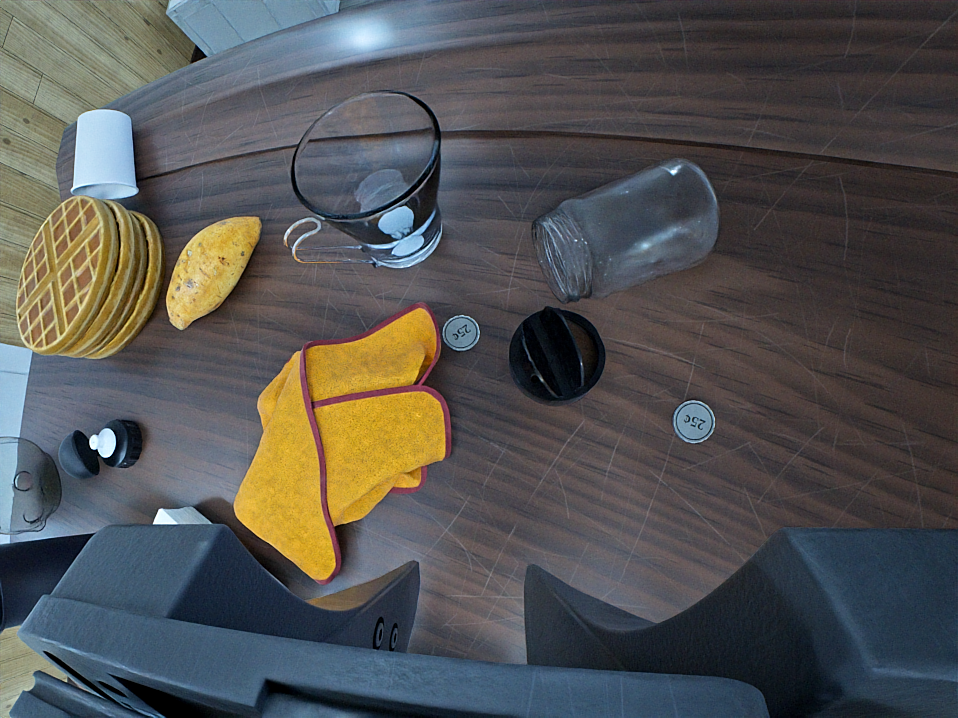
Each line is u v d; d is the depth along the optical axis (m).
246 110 0.272
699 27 0.090
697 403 0.152
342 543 0.299
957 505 0.074
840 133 0.076
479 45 0.157
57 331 0.369
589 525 0.198
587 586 0.201
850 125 0.072
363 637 0.078
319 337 0.290
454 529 0.250
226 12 1.053
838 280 0.096
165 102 0.312
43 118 1.111
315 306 0.288
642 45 0.109
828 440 0.111
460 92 0.182
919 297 0.074
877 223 0.079
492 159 0.193
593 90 0.137
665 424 0.165
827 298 0.101
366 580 0.291
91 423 0.464
